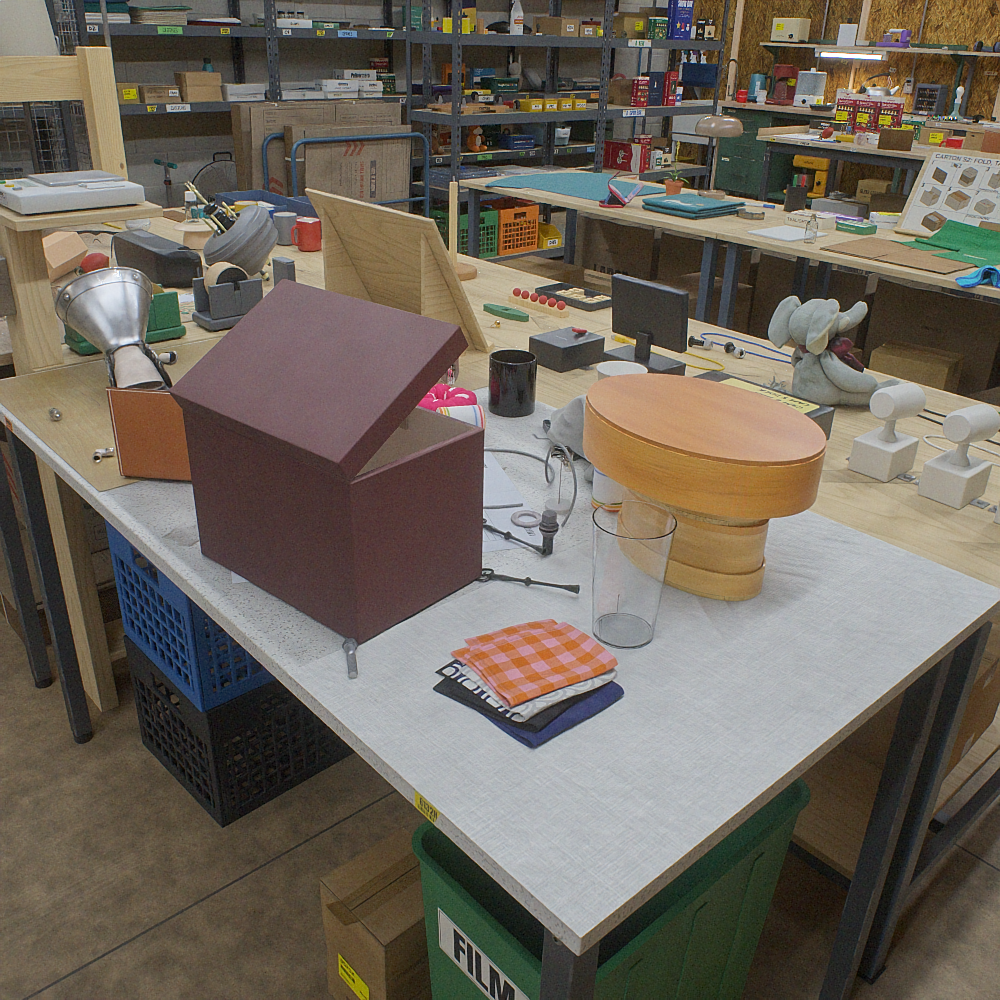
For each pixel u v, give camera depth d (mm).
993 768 2034
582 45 5778
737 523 1069
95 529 2463
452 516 1059
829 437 1665
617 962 1015
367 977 1378
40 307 1730
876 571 1179
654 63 8852
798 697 949
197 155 6304
